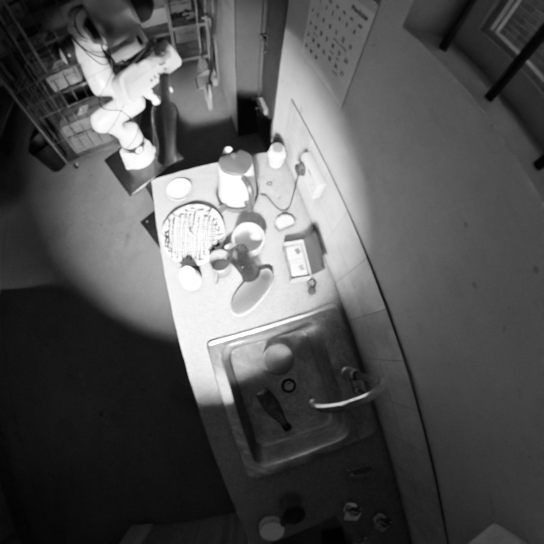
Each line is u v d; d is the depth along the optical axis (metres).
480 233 0.338
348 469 0.793
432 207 0.429
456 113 0.308
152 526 1.268
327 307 0.967
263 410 0.994
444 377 0.487
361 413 0.859
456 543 0.429
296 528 0.706
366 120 0.532
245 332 0.916
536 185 0.232
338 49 0.512
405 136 0.436
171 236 0.960
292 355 1.004
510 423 0.309
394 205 0.540
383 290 0.679
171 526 1.268
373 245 0.674
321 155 0.806
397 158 0.481
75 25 0.455
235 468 0.770
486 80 0.301
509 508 0.283
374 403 0.875
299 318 0.948
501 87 0.248
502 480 0.312
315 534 0.699
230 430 0.812
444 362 0.482
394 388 0.708
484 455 0.367
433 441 0.547
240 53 1.493
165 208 1.035
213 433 0.803
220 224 0.991
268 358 0.995
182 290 0.944
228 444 0.796
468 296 0.391
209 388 0.850
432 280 0.479
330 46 0.535
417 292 0.536
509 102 0.289
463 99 0.285
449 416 0.479
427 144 0.391
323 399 1.025
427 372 0.548
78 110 1.692
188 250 0.950
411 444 0.648
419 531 0.623
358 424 0.846
